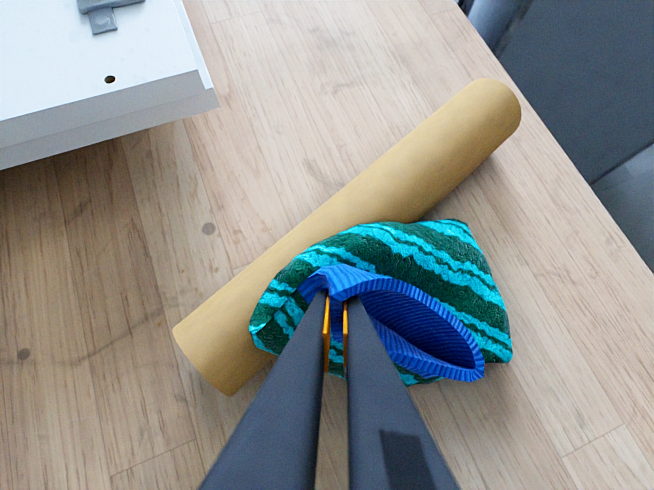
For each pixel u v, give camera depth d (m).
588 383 0.194
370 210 0.176
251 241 0.213
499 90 0.206
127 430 0.176
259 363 0.161
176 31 0.178
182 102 0.187
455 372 0.127
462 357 0.136
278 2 0.283
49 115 0.162
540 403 0.189
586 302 0.209
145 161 0.228
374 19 0.282
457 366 0.134
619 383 0.194
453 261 0.178
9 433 0.173
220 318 0.155
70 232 0.210
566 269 0.216
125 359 0.187
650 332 0.205
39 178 0.221
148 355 0.188
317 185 0.228
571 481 0.177
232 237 0.213
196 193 0.222
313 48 0.268
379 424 0.064
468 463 0.178
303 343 0.090
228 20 0.274
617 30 0.576
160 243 0.210
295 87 0.255
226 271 0.206
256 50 0.265
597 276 0.215
